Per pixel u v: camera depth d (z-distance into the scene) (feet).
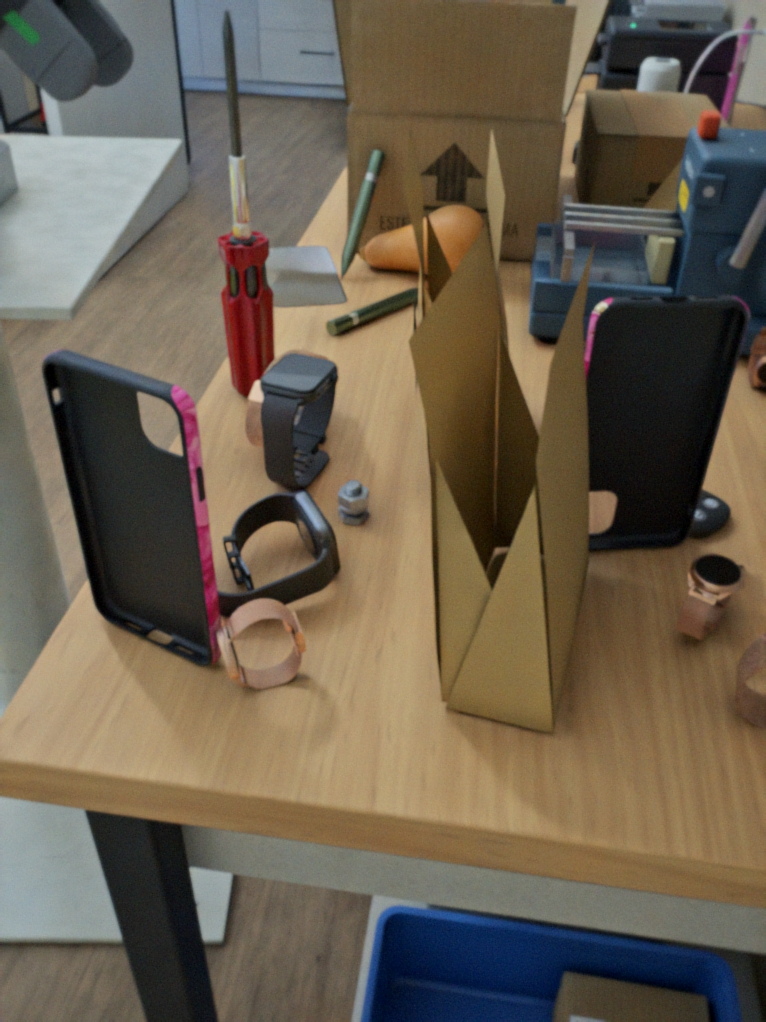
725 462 2.010
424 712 1.418
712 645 1.551
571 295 2.355
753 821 1.274
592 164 3.061
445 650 1.351
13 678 4.111
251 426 1.894
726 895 1.265
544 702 1.339
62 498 6.671
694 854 1.231
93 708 1.408
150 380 1.203
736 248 2.235
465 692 1.378
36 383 8.026
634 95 3.418
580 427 1.408
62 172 3.328
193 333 8.893
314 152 13.983
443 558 1.250
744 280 2.343
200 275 10.046
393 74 2.614
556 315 2.393
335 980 3.924
